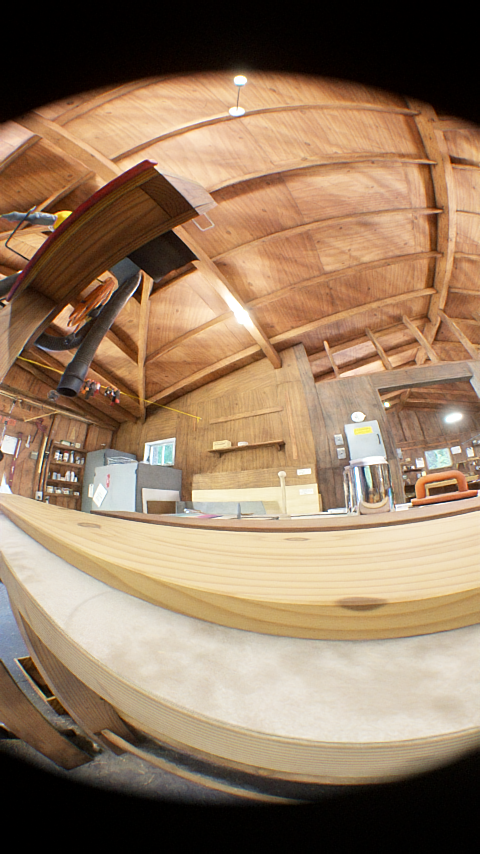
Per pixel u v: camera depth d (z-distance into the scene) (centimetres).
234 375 285.6
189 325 199.6
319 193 66.8
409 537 10.0
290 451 218.7
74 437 288.6
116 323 179.4
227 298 150.1
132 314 170.8
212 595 5.9
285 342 253.0
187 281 148.0
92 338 65.0
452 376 161.2
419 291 170.1
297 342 256.2
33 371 226.2
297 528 21.3
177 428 297.8
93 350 65.4
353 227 99.4
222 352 250.5
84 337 68.7
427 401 460.5
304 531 20.9
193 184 19.7
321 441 208.0
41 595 5.0
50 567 8.4
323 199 72.7
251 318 179.9
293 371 248.2
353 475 29.5
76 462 279.6
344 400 210.3
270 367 264.6
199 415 287.8
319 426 213.8
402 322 232.4
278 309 199.5
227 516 58.9
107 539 13.2
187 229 97.0
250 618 5.1
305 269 150.9
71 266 22.1
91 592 6.8
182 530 20.9
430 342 251.6
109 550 10.3
